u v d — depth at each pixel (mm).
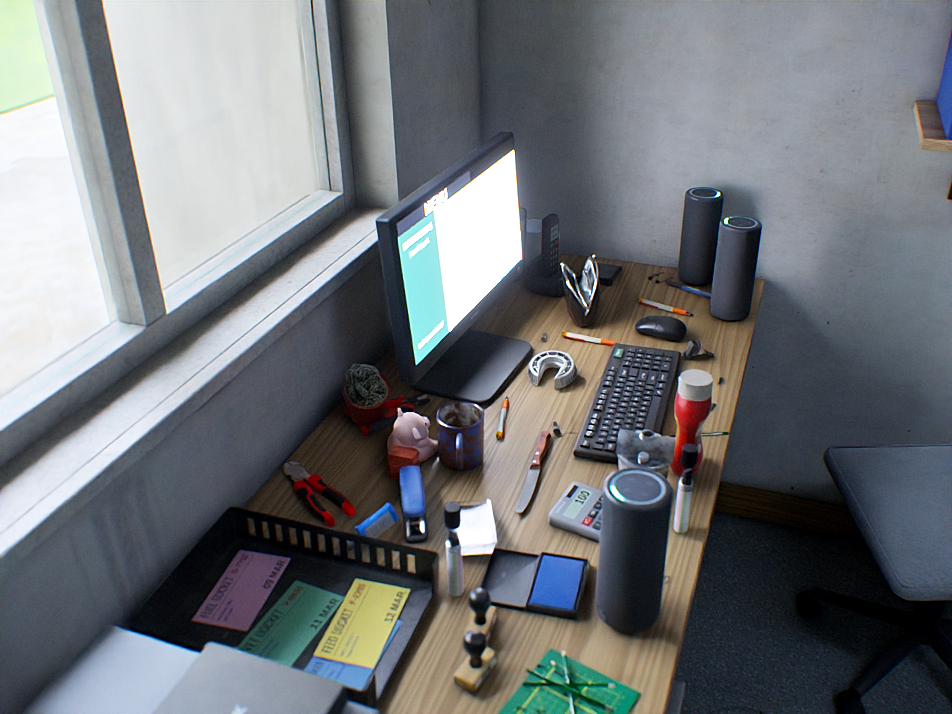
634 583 1156
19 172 5442
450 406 1549
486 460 1558
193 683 929
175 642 1136
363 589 1283
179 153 2650
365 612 1245
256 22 2355
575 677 1145
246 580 1305
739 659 2090
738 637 2148
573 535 1385
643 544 1123
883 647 2107
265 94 2450
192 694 917
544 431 1607
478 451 1524
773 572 2336
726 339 1914
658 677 1145
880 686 2009
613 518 1122
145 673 981
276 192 2592
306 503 1466
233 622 1234
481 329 1976
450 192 1594
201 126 2576
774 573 2333
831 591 2152
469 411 1555
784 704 1976
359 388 1587
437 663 1173
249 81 2448
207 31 2420
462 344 1883
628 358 1811
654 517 1104
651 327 1914
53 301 3846
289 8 2302
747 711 1963
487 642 1202
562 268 1964
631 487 1132
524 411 1689
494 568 1321
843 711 1918
